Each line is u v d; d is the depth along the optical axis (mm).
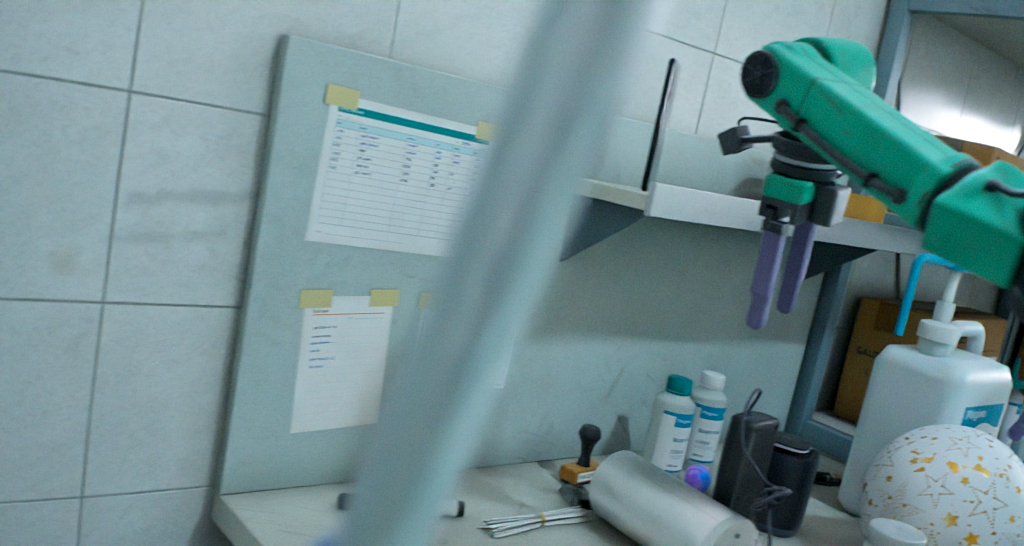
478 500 1039
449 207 1007
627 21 165
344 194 921
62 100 754
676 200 998
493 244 181
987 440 1016
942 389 1149
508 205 178
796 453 1136
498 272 184
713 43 1238
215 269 877
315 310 934
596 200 1089
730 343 1406
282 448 953
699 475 1195
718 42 1244
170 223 839
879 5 1462
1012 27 1480
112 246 811
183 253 854
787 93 752
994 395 1206
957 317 1586
